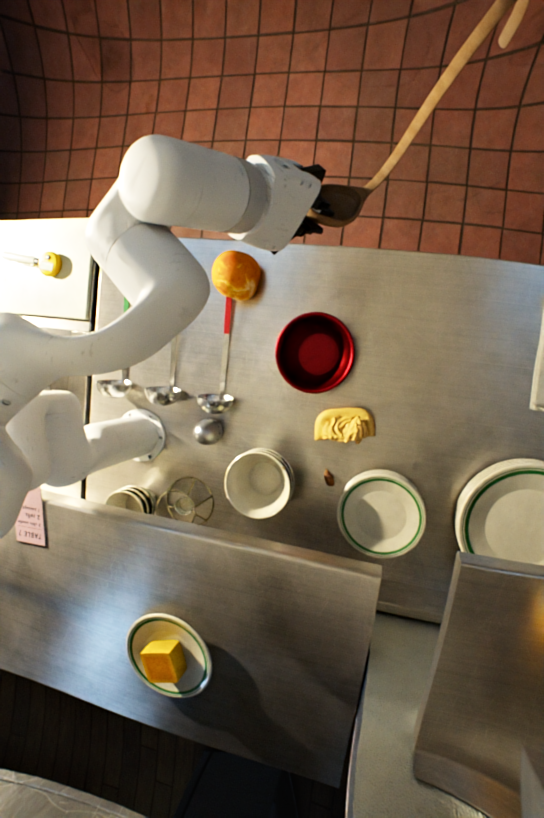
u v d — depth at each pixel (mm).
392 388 896
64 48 1956
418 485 905
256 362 961
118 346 386
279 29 1714
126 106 1914
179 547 768
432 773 493
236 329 964
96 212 396
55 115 2008
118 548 800
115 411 1061
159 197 352
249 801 1845
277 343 888
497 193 1591
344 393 921
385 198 1697
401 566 932
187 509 1014
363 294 890
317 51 1687
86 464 784
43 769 2485
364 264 884
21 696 2482
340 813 2040
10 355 383
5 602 892
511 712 485
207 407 921
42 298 1063
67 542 827
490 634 482
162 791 2296
